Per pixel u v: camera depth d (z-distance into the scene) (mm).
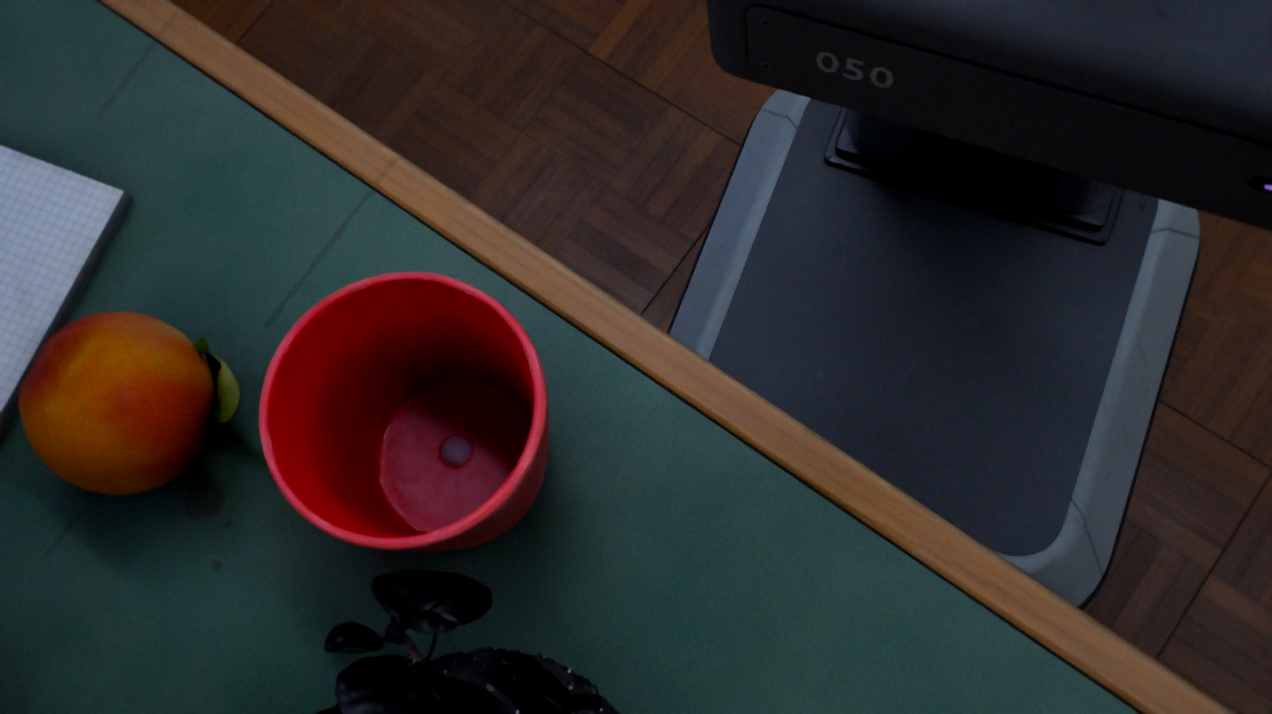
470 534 458
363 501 518
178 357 524
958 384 1060
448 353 530
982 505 1027
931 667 504
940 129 444
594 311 565
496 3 1513
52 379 505
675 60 1463
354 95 1496
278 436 468
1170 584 1229
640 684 515
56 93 633
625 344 559
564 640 523
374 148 603
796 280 1103
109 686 538
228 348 580
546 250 1408
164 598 547
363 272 584
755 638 515
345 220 593
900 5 389
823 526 526
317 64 1515
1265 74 366
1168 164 407
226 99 621
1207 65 369
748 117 1431
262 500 556
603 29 1486
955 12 385
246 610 542
